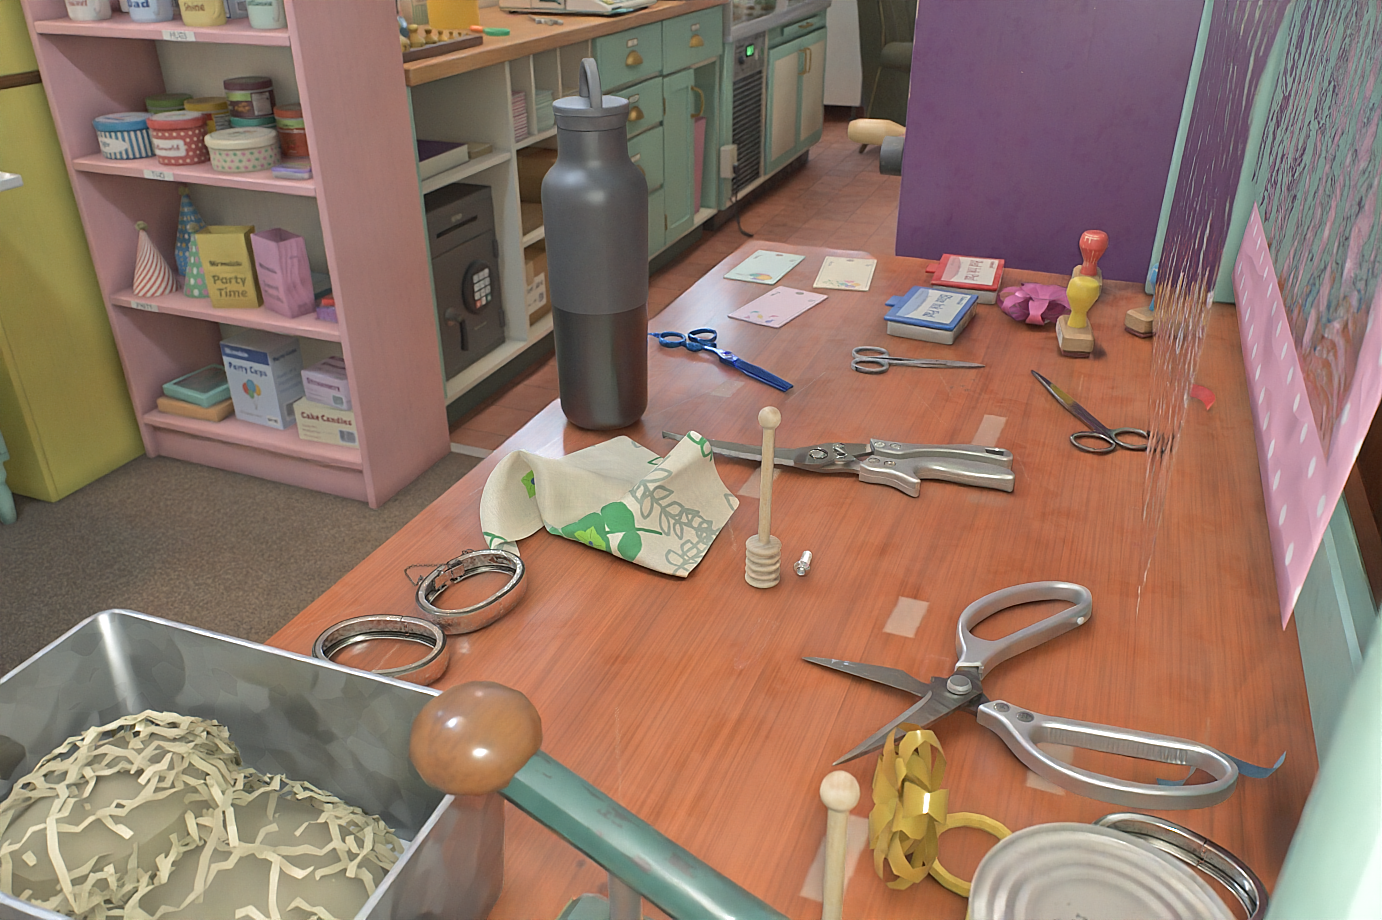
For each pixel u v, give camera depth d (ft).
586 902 1.185
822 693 1.744
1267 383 1.675
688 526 2.145
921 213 3.917
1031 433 2.568
